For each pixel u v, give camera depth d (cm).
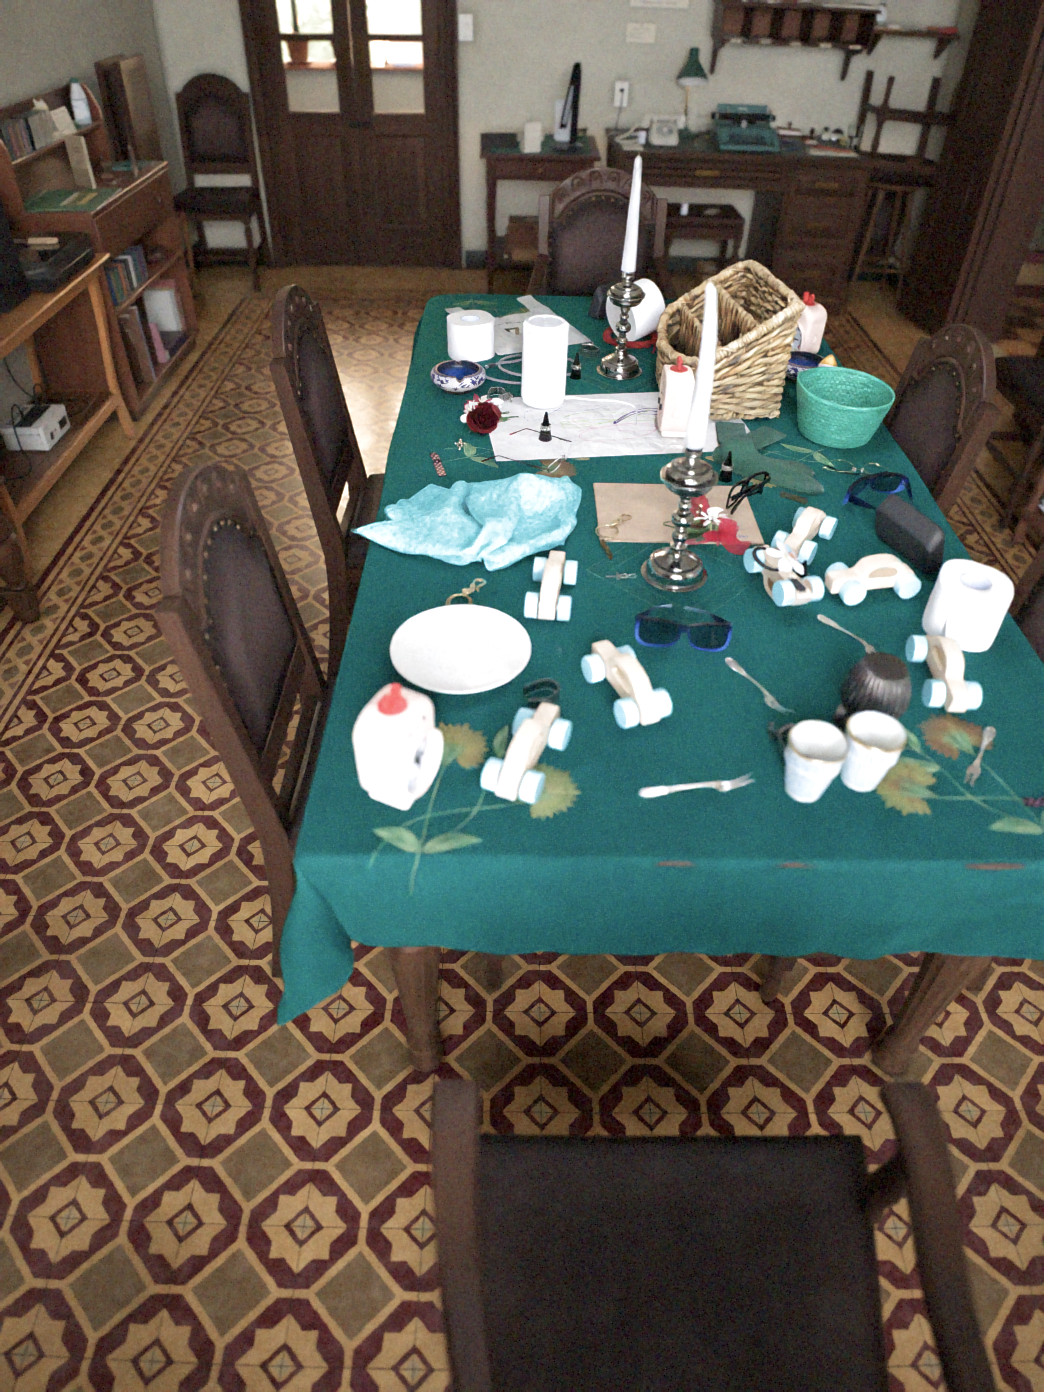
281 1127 154.8
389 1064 163.9
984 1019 172.5
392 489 172.4
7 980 174.2
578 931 115.9
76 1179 147.0
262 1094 159.0
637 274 303.1
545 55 451.9
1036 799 115.7
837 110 467.2
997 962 182.1
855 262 510.1
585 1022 171.1
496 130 475.3
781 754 120.3
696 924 115.8
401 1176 149.2
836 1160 107.5
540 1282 97.1
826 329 460.4
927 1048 167.9
